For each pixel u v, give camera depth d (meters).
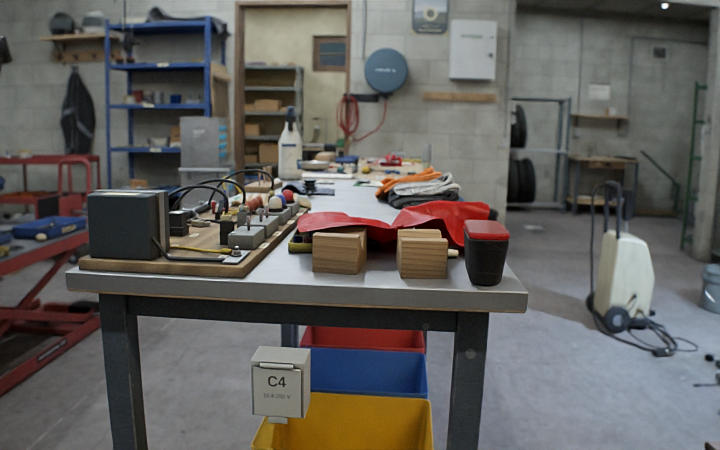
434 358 2.764
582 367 2.664
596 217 7.459
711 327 3.209
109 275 0.750
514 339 3.029
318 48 8.002
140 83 5.040
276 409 0.709
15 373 2.253
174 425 2.060
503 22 4.746
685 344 2.945
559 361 2.736
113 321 0.794
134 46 4.985
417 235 0.825
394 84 4.716
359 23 4.829
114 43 4.991
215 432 2.029
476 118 4.903
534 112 7.888
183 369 2.550
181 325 3.111
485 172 4.979
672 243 5.792
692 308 3.578
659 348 2.841
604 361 2.733
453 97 4.852
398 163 2.857
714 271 3.659
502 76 4.826
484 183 4.996
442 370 2.627
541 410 2.244
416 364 1.786
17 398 2.169
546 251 5.261
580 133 7.893
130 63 4.669
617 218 3.082
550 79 7.794
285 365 0.697
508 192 7.558
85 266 0.762
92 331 2.914
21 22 5.009
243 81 5.161
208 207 1.212
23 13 4.993
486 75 4.691
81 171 5.221
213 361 2.654
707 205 4.888
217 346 2.837
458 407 0.782
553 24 7.659
